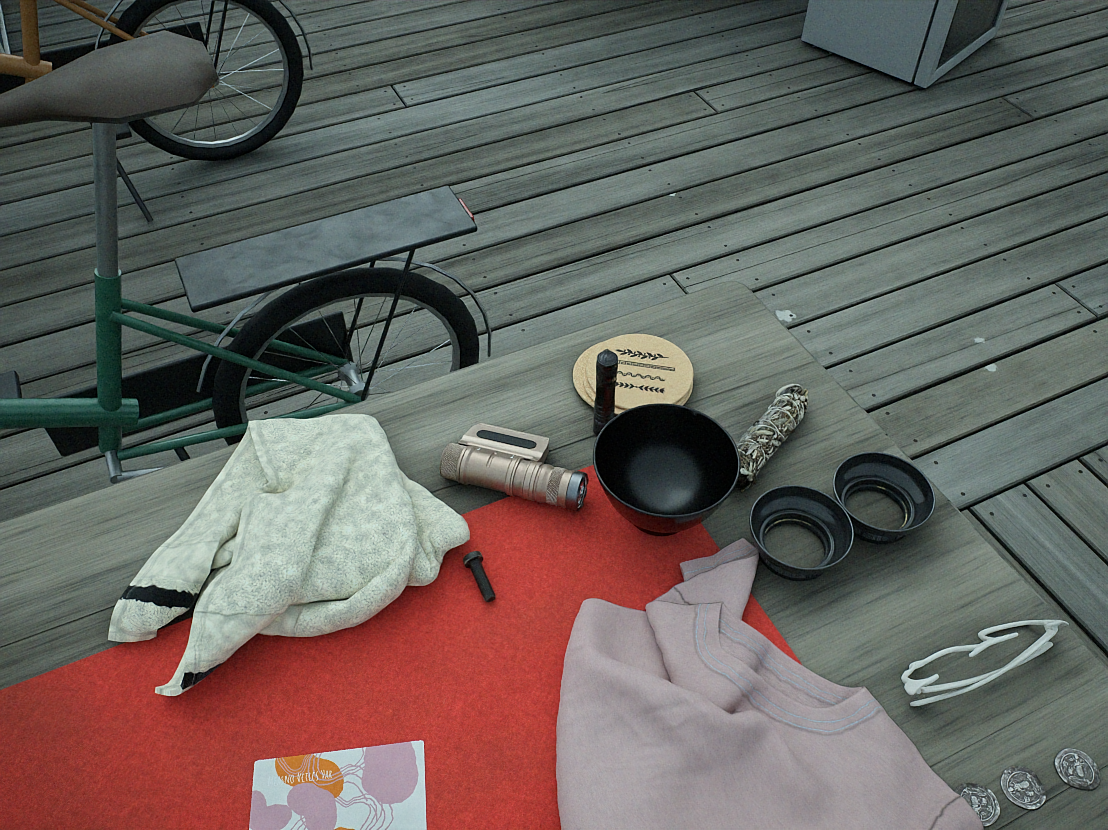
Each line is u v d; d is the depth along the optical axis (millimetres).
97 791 634
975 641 712
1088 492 1884
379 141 2735
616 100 2884
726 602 712
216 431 1617
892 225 2467
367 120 2804
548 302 2263
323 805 628
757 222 2476
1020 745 659
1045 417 2018
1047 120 2813
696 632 696
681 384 869
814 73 2996
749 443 808
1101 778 644
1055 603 1715
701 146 2713
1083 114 2836
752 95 2905
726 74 2991
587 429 853
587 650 672
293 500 728
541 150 2700
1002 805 631
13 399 1455
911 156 2688
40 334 2189
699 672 670
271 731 662
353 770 643
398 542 718
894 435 1984
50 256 2381
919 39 2831
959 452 1952
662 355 895
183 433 1982
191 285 1434
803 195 2557
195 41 1245
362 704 676
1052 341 2176
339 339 1741
